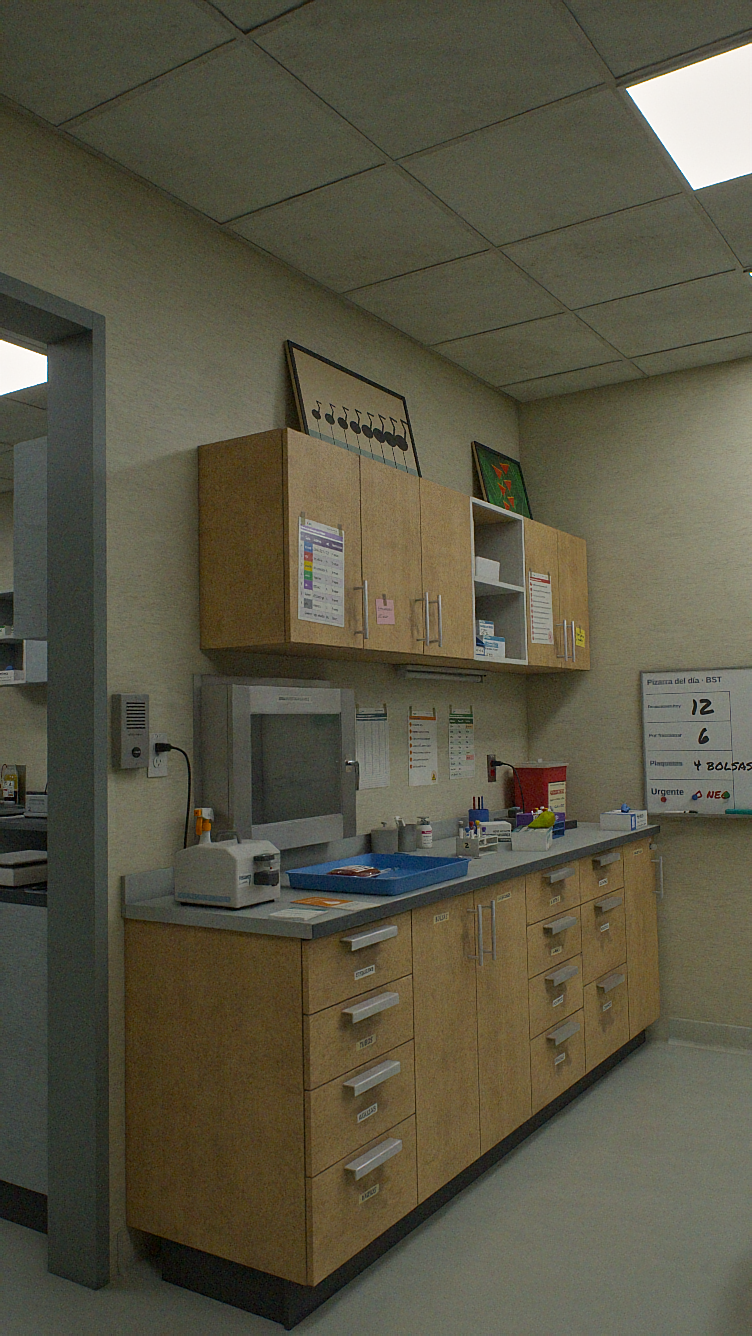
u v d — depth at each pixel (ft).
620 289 11.748
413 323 12.614
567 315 12.459
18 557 9.622
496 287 11.627
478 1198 9.600
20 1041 9.304
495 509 12.564
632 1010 13.229
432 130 8.534
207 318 9.901
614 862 12.960
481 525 13.497
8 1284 8.265
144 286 9.211
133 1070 8.491
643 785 14.529
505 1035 10.198
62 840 8.562
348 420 11.537
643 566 14.659
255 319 10.519
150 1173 8.342
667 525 14.497
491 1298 7.919
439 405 13.715
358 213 9.892
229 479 9.452
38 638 9.574
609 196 9.665
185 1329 7.592
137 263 9.153
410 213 9.913
